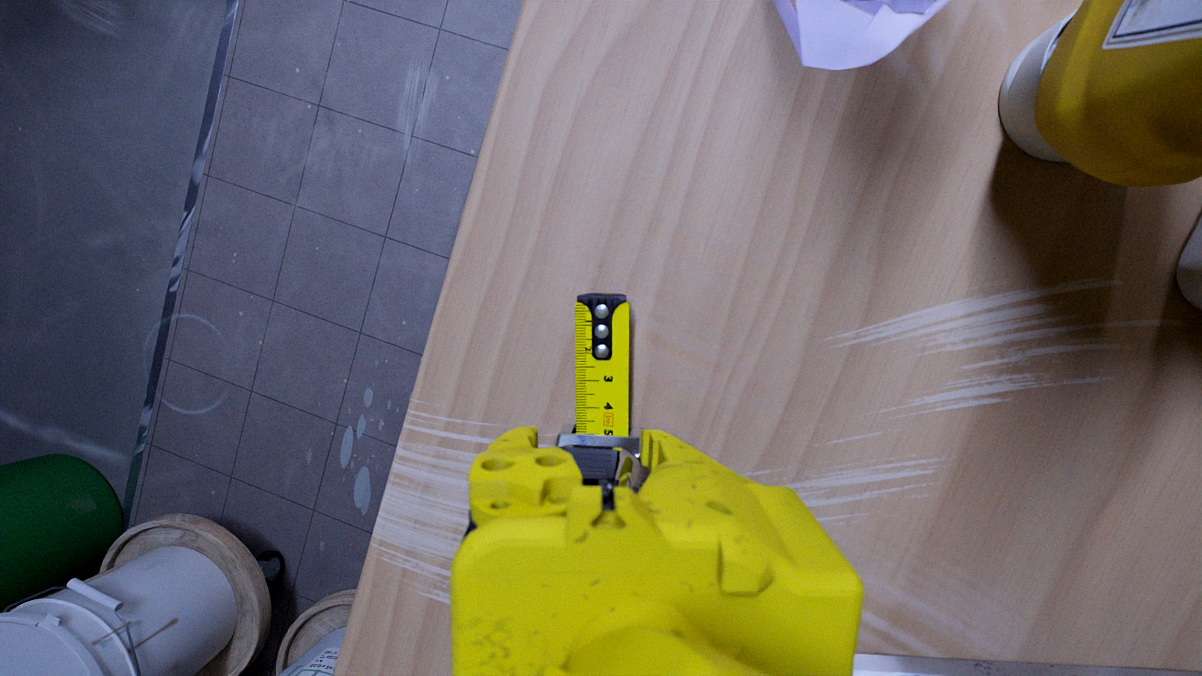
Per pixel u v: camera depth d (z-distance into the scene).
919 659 0.202
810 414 0.201
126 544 1.126
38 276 1.230
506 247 0.210
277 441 1.194
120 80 1.153
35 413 1.270
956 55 0.182
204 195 1.155
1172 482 0.187
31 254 1.226
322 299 1.144
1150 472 0.188
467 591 0.085
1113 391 0.187
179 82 1.135
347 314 1.140
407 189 1.094
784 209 0.195
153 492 1.250
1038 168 0.183
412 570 0.230
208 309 1.182
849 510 0.203
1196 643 0.192
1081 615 0.196
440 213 1.091
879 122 0.188
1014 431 0.192
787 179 0.193
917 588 0.203
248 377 1.186
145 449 1.241
